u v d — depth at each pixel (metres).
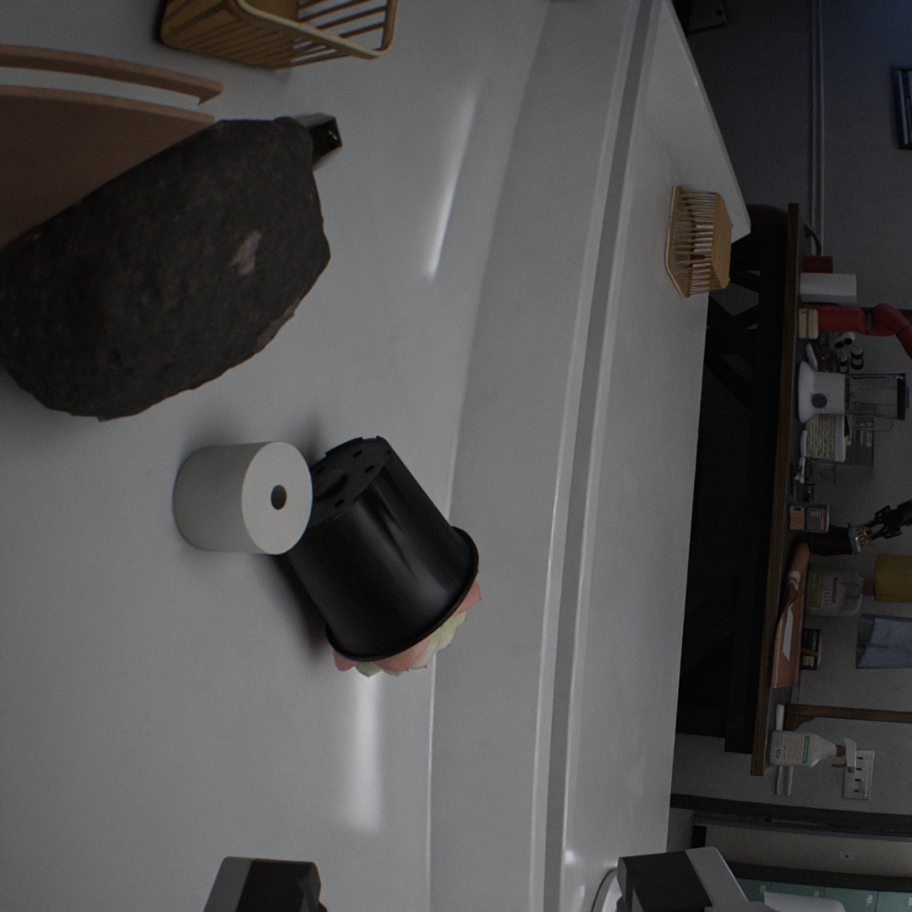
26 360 0.191
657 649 1.302
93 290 0.178
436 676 0.619
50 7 0.151
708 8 3.815
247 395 0.382
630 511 1.111
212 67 0.280
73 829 0.265
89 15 0.179
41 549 0.250
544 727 0.650
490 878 0.625
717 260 1.180
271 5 0.299
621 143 0.737
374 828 0.536
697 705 2.388
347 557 0.394
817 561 3.329
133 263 0.182
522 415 0.641
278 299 0.255
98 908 0.273
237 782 0.392
